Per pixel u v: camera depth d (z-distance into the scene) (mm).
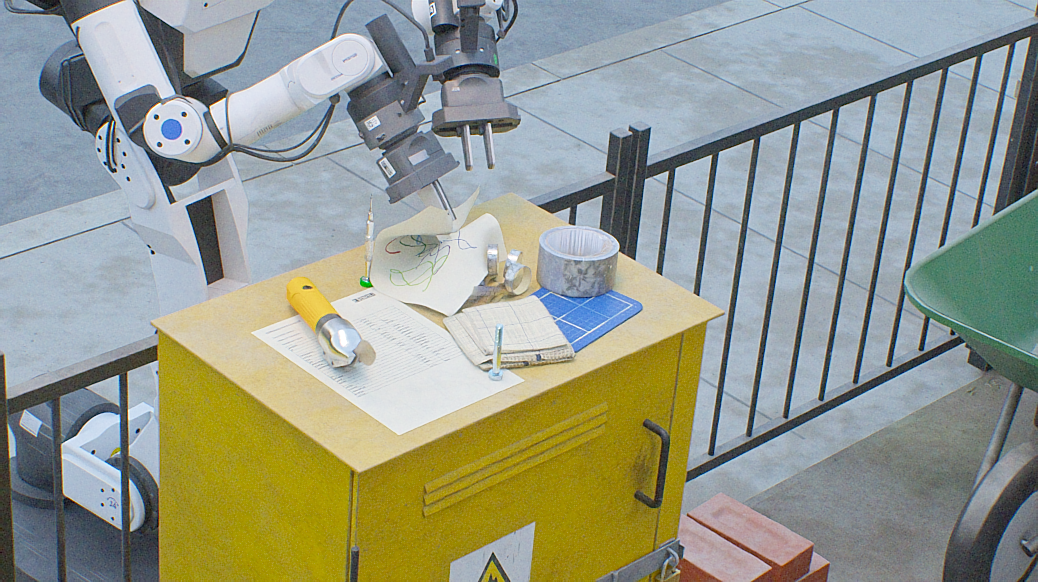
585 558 3006
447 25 3040
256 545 2811
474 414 2685
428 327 2856
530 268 3017
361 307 2888
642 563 3106
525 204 3184
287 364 2752
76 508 3752
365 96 2925
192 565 2955
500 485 2795
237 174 3354
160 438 2915
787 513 4163
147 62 2933
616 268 2977
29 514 3727
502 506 2818
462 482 2732
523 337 2823
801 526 4130
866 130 3987
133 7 2943
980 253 4003
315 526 2690
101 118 3300
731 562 3812
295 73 2916
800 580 3877
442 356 2796
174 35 3079
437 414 2677
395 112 2928
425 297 2898
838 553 4063
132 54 2922
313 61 2907
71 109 3333
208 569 2925
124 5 2927
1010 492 3737
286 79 2930
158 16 3026
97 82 3266
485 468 2757
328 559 2691
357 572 2653
